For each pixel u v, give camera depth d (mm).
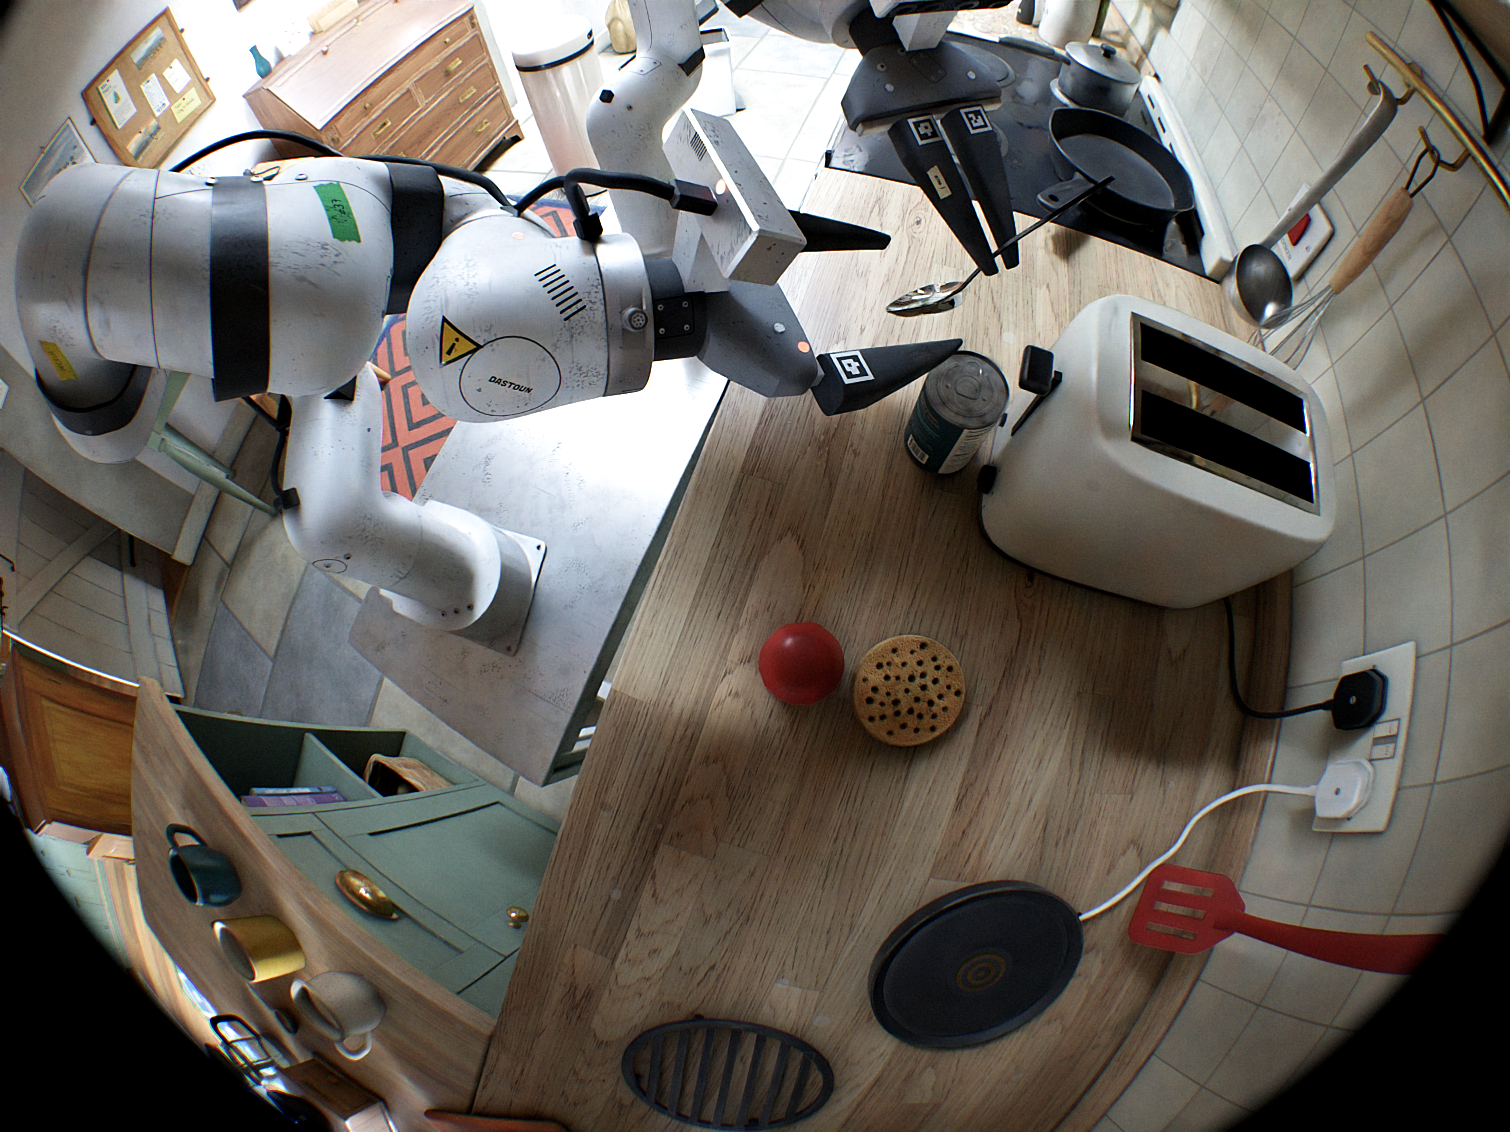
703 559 439
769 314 263
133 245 84
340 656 1177
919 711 355
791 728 370
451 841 613
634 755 360
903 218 625
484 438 598
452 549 405
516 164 2220
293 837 347
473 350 188
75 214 59
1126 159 689
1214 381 314
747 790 346
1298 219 328
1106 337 305
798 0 318
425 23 1498
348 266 151
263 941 148
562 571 520
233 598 1231
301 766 616
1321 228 344
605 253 219
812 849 319
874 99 284
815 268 588
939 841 315
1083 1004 198
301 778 603
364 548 295
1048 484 320
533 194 233
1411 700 130
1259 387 293
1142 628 383
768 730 370
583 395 231
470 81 1851
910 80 287
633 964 262
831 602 418
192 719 392
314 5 1215
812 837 324
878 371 270
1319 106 323
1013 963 234
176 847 157
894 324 547
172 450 928
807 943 275
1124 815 301
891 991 234
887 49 285
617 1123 136
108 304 80
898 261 590
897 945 255
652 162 523
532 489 565
